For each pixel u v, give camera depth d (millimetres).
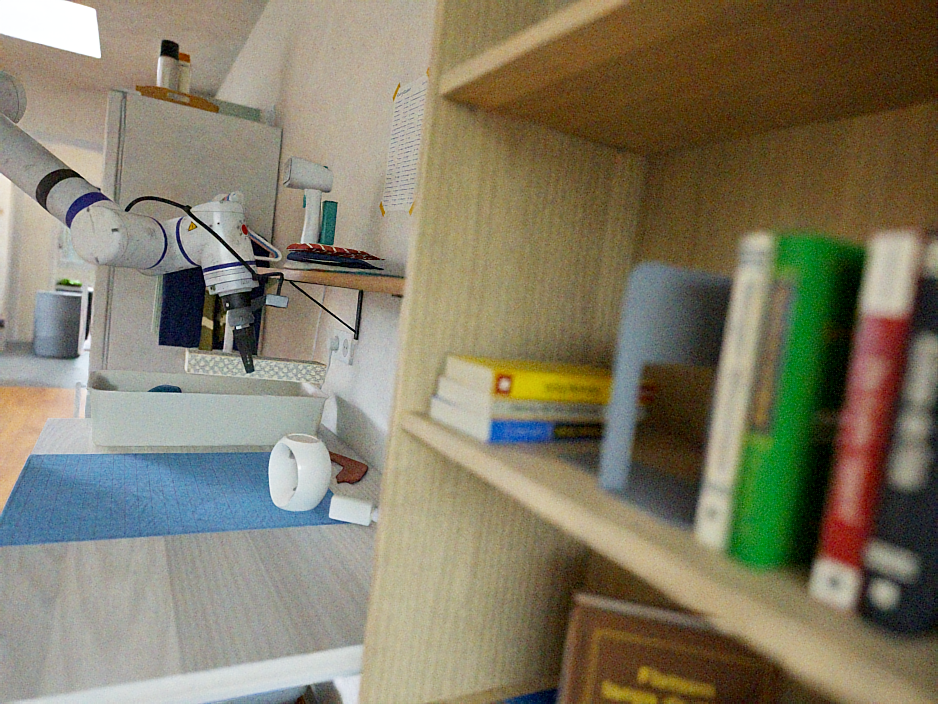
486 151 671
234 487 1246
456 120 650
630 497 439
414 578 698
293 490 1195
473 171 667
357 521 1125
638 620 489
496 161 678
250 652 714
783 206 607
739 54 457
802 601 304
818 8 380
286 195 2572
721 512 362
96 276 2457
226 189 2635
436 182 649
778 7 385
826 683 262
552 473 484
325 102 2139
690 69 494
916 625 273
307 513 1156
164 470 1297
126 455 1364
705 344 481
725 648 479
